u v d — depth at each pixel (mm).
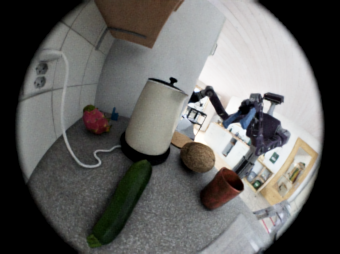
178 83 487
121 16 93
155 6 68
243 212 141
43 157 58
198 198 183
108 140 245
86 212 60
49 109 78
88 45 121
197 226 108
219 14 246
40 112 50
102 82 342
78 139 175
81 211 56
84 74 185
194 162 236
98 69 268
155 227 93
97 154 179
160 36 314
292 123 936
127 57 328
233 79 1882
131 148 225
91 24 66
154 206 134
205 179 262
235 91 2561
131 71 373
